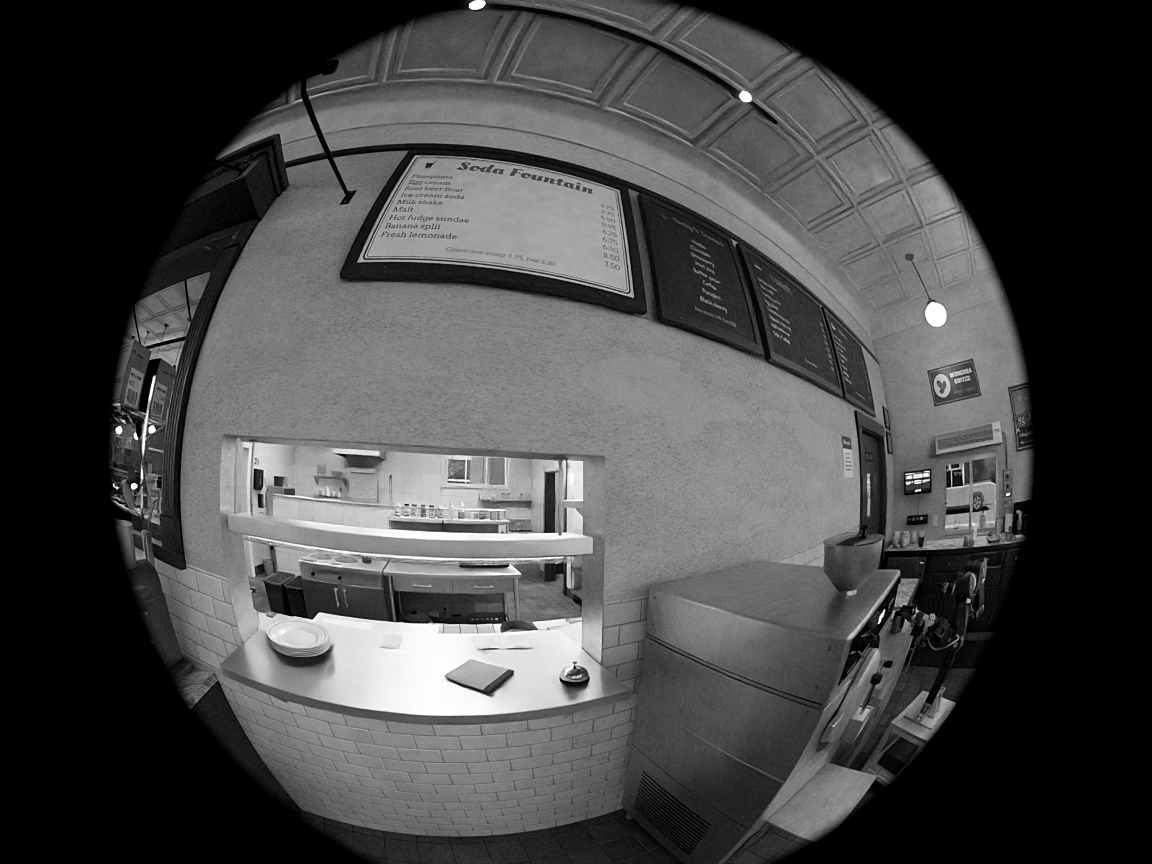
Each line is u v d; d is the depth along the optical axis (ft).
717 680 2.036
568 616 13.802
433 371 2.722
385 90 1.965
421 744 2.097
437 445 2.677
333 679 1.771
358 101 1.923
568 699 2.251
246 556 10.024
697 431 3.724
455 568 9.831
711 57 1.549
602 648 3.000
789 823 0.712
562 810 2.419
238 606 1.663
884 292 6.467
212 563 1.517
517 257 2.989
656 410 3.531
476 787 2.151
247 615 1.790
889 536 7.491
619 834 2.053
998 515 2.636
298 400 2.193
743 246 4.702
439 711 1.829
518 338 3.049
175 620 0.937
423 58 1.518
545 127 3.555
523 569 20.935
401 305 2.646
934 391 5.969
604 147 3.978
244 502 10.446
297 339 2.199
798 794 1.089
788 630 1.585
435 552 2.576
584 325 3.330
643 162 4.276
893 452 8.073
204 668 0.981
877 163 2.052
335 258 2.364
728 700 1.855
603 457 3.253
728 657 2.009
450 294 2.838
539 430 3.027
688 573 3.474
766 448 4.235
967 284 2.928
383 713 1.597
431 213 2.675
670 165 4.457
